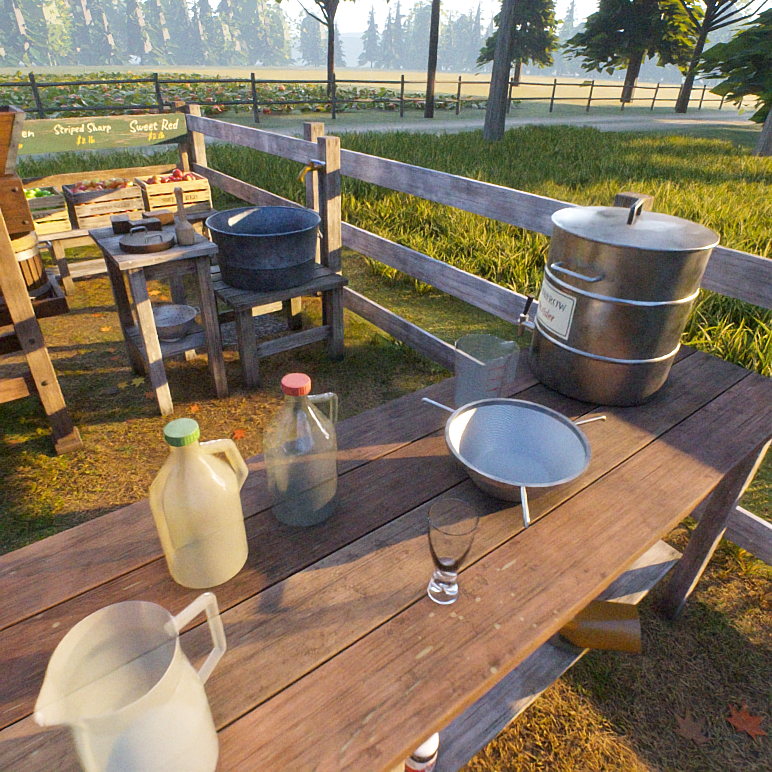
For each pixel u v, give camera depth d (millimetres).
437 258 4453
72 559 795
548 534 866
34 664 654
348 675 657
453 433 984
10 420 2507
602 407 1195
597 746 1358
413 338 3077
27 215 1938
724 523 1448
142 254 2218
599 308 1094
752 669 1537
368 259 4247
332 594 758
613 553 834
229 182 4561
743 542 1843
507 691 1268
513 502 928
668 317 1084
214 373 2646
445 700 633
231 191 4583
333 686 644
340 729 602
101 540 829
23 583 755
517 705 1239
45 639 683
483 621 727
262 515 887
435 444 1066
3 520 1965
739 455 1056
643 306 1060
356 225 5376
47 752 568
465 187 2409
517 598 760
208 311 2480
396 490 948
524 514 782
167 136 4148
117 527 854
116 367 2967
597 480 984
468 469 873
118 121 3899
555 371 1225
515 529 874
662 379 1198
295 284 2732
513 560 819
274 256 2575
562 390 1226
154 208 3990
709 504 1464
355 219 5624
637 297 1055
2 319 2054
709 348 3063
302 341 2904
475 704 1240
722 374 1341
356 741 591
